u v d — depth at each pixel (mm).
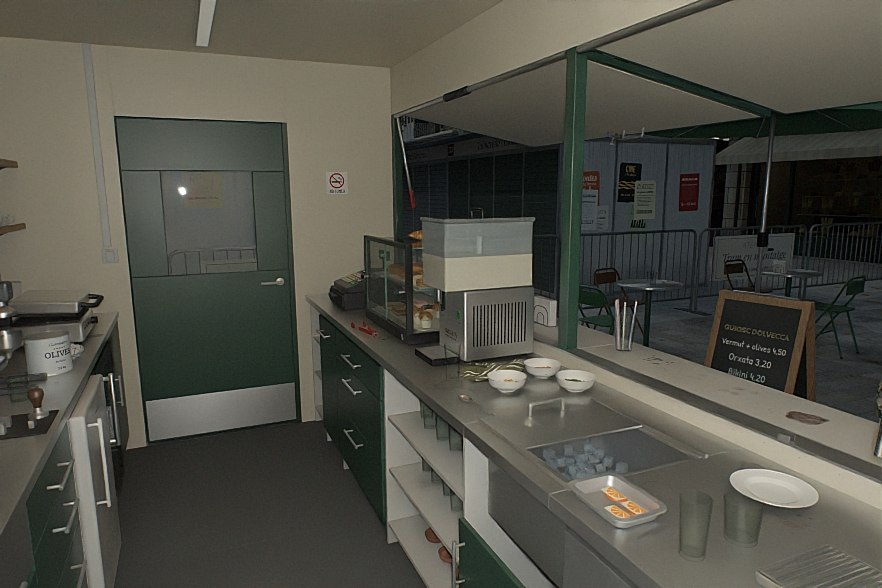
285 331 4083
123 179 3551
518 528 1675
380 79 4046
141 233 3636
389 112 4108
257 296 3971
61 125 3374
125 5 2683
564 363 2414
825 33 1752
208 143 3702
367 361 2775
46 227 3425
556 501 1350
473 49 2931
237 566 2594
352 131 4028
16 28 3046
